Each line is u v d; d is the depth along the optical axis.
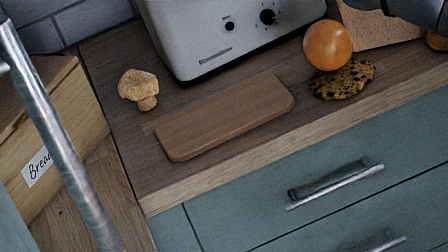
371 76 1.916
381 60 1.954
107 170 1.972
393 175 1.993
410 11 1.546
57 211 1.926
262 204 1.957
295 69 2.023
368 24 1.958
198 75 2.081
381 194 2.006
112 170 1.967
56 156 0.585
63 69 1.961
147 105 2.070
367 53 1.985
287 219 1.985
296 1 2.069
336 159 1.948
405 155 1.978
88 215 0.606
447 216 2.065
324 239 2.025
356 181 1.980
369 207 2.014
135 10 2.370
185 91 2.089
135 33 2.329
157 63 2.203
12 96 1.944
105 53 2.305
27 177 1.912
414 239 2.073
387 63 1.941
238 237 1.979
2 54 0.552
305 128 1.883
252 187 1.935
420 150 1.980
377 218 2.030
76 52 2.350
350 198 1.995
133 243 1.788
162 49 2.080
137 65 2.223
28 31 2.334
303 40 1.927
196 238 1.983
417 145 1.974
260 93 1.976
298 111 1.918
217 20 2.039
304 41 1.921
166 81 2.139
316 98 1.930
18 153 1.892
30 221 1.926
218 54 2.071
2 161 1.865
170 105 2.069
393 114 1.931
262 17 2.050
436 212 2.055
